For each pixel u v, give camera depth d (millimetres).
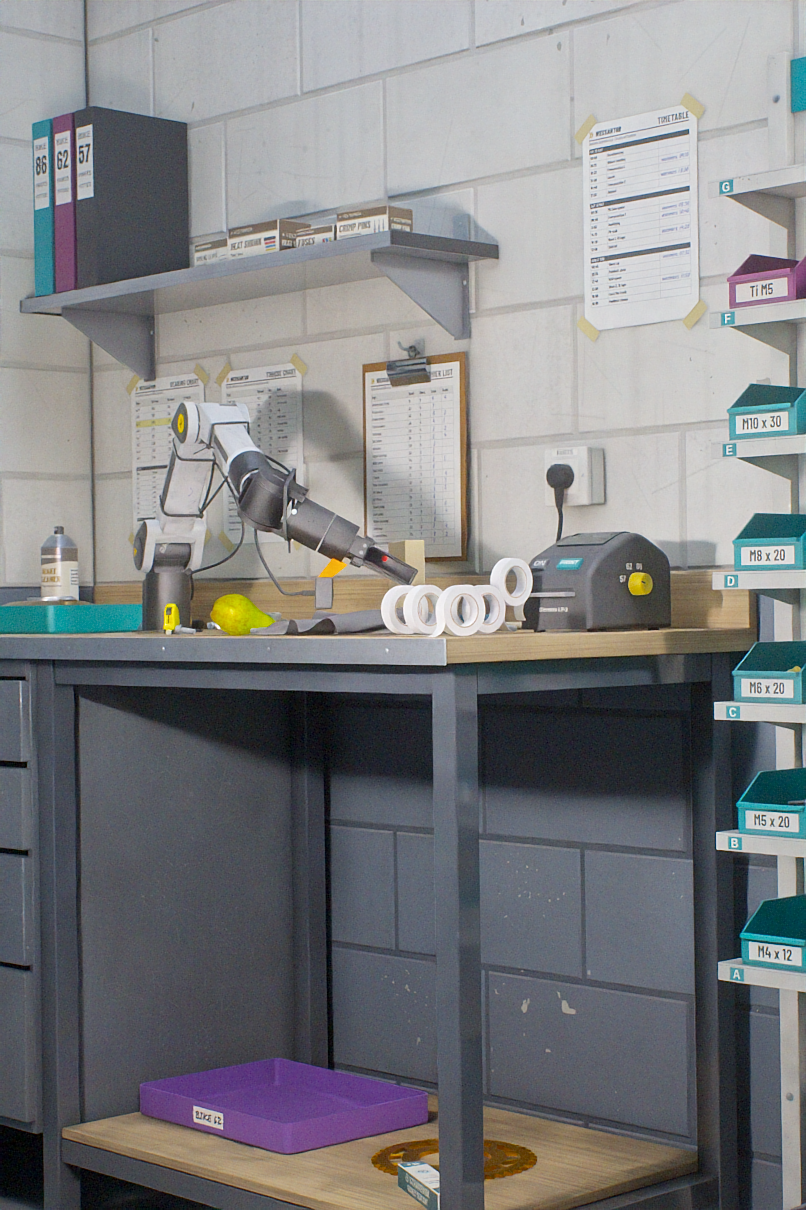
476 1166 2662
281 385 3719
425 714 3484
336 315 3622
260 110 3758
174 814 3452
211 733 3503
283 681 2876
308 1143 3086
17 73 4009
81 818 3331
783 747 2941
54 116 4063
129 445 4033
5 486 3984
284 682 2875
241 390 3795
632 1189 2919
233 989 3531
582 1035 3254
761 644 2833
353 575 3603
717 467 3058
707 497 3071
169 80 3932
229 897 3527
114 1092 3370
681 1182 2956
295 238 3465
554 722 3285
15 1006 3279
